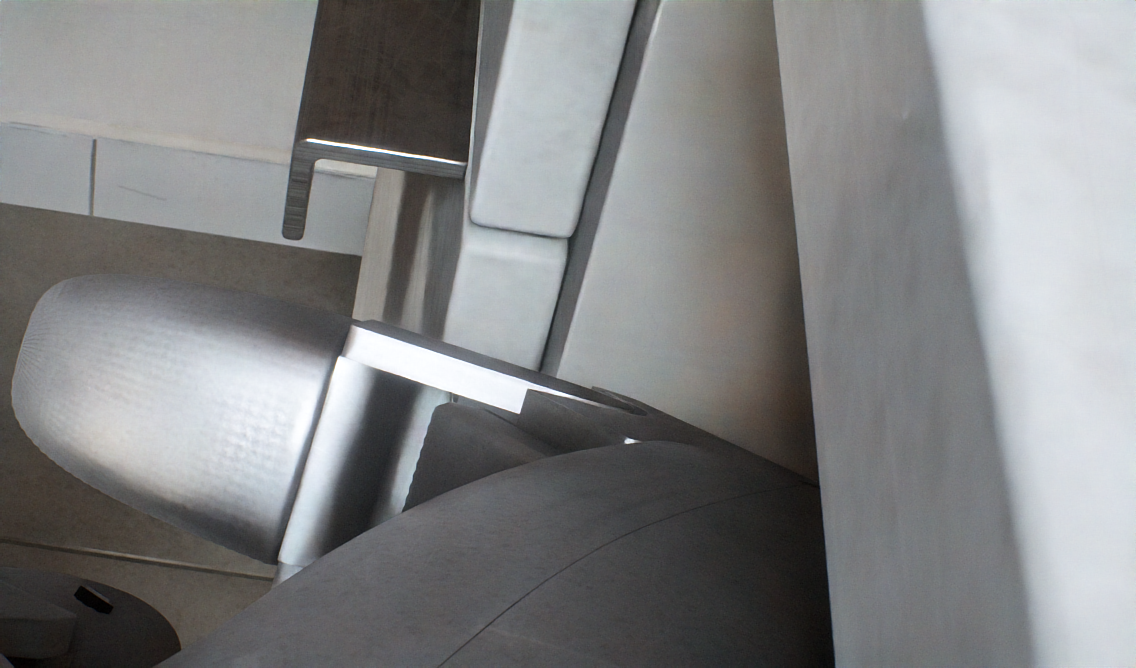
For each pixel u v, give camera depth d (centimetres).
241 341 19.0
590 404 18.6
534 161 32.7
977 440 7.0
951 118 8.0
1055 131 7.8
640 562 11.8
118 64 121.7
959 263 7.5
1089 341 7.0
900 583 7.6
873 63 9.2
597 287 33.1
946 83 8.1
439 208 42.2
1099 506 6.4
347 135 35.3
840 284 9.2
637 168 31.4
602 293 33.2
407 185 61.1
